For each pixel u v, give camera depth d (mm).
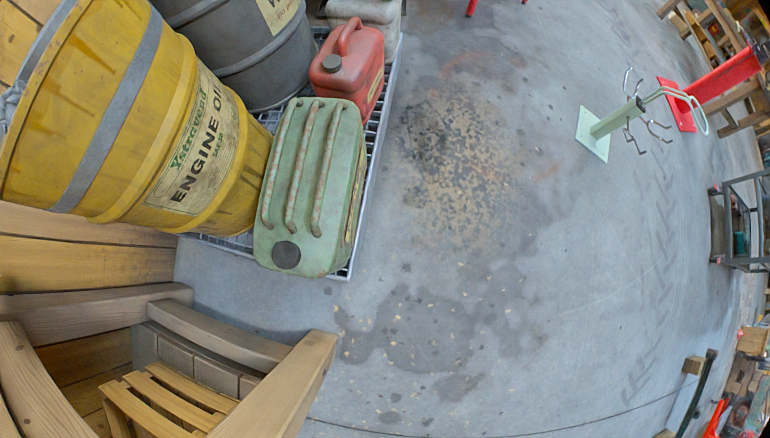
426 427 736
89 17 84
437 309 788
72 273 350
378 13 512
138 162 240
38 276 231
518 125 855
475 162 840
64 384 237
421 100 870
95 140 161
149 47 187
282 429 286
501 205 822
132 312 495
